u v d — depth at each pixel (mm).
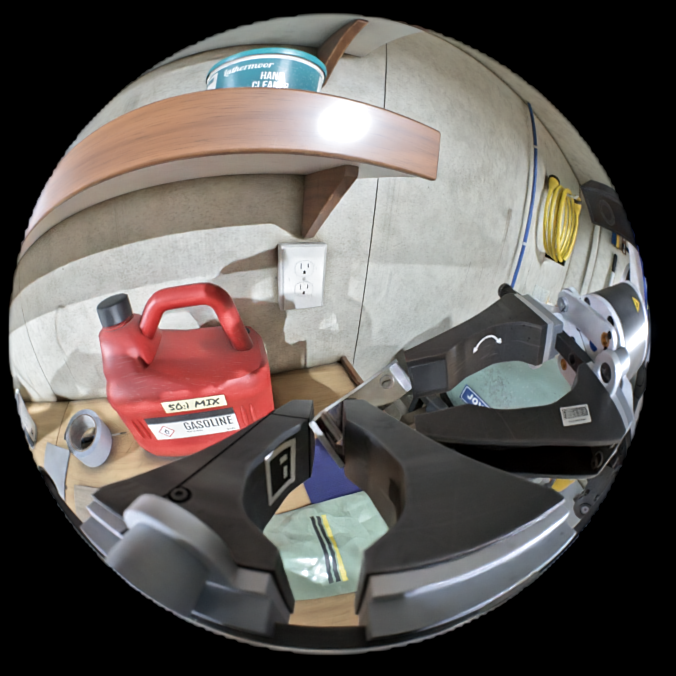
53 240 179
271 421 75
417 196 432
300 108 130
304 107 131
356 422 75
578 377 52
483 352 107
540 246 730
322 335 534
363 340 590
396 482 51
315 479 326
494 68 179
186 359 290
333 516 272
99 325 313
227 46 125
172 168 163
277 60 110
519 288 802
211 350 321
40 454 137
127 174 124
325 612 142
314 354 554
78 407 326
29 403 217
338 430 114
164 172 172
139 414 244
